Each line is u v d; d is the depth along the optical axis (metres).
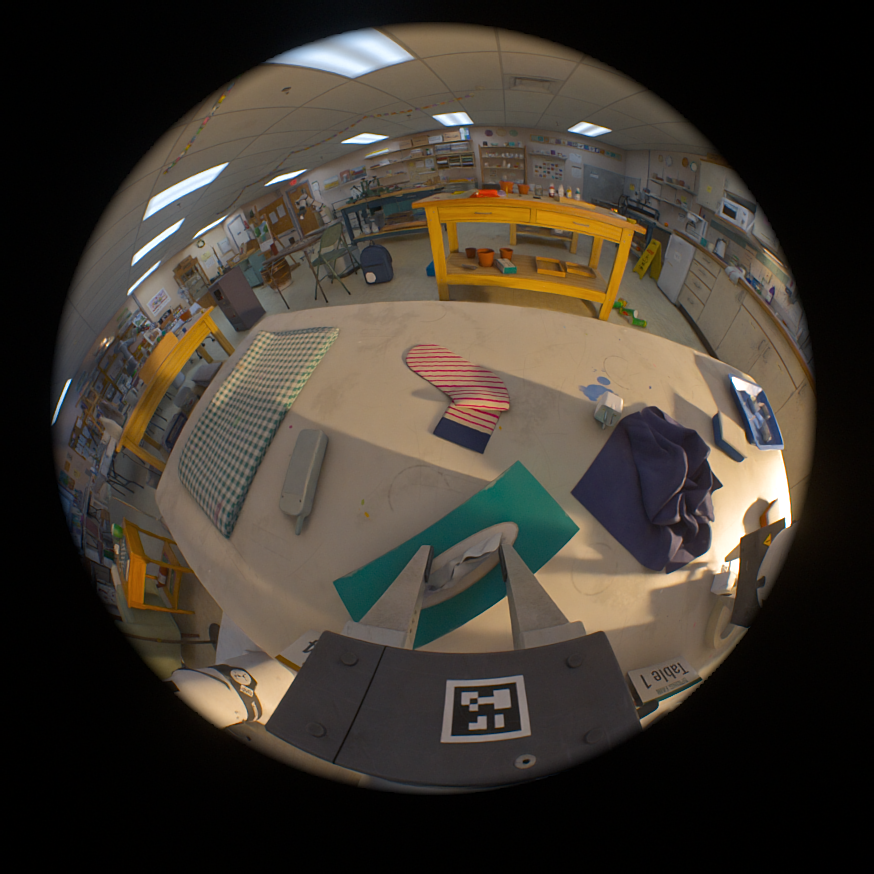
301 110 0.644
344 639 0.057
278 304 2.658
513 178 3.255
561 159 2.454
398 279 2.272
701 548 0.131
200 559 0.223
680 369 0.310
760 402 0.183
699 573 0.114
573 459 0.267
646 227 2.154
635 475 0.232
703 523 0.140
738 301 0.563
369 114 1.277
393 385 0.382
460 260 1.803
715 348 0.997
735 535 0.104
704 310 1.072
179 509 0.283
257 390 0.429
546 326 0.420
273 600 0.198
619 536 0.196
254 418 0.380
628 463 0.244
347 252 2.469
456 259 1.828
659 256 1.595
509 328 0.427
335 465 0.312
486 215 1.170
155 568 0.657
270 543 0.249
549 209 0.995
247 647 0.194
